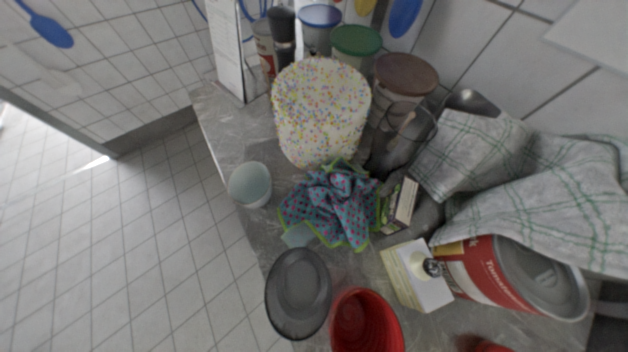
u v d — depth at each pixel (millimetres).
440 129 264
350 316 241
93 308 895
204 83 1416
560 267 182
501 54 308
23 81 850
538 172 252
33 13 718
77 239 1058
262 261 279
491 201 255
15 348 807
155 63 1138
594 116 255
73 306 896
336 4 567
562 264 183
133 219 1127
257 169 315
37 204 1159
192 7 1073
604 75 234
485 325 245
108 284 949
